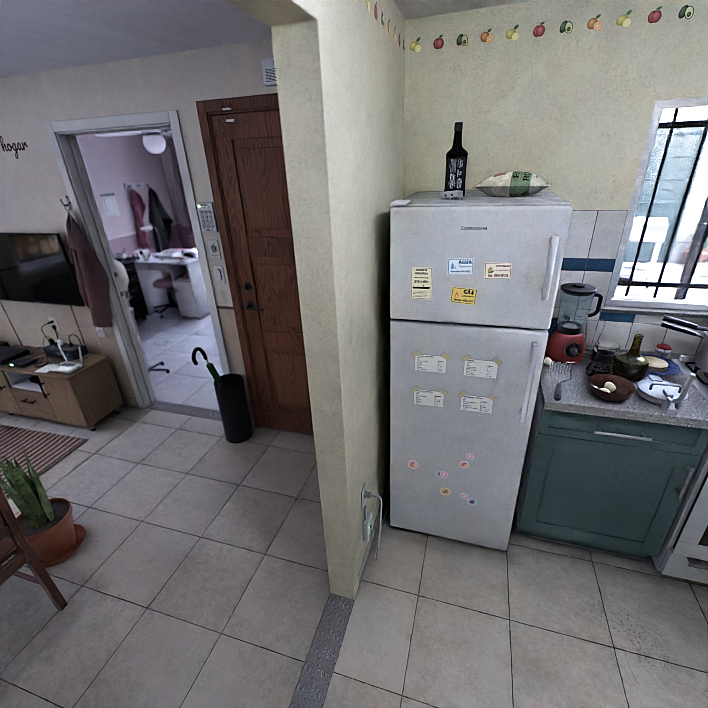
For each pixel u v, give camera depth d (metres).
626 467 1.711
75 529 2.265
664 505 1.727
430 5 1.572
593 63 1.602
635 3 1.494
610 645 1.633
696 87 1.544
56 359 3.115
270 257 2.426
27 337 3.448
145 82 2.175
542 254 1.352
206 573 1.996
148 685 1.576
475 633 1.695
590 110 1.668
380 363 1.898
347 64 1.110
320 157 1.035
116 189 5.159
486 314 1.498
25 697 1.558
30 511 1.964
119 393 3.283
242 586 1.927
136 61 2.140
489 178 1.559
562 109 1.694
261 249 2.408
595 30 1.558
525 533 2.106
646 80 1.577
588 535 1.914
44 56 2.019
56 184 2.650
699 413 1.535
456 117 1.819
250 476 2.598
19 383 3.165
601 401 1.635
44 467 2.750
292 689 1.544
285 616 1.792
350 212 1.258
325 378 1.342
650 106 1.607
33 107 2.449
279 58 0.964
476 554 2.027
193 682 1.579
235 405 2.771
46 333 3.349
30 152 2.600
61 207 2.721
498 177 1.535
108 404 3.192
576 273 1.951
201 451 2.845
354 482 1.635
